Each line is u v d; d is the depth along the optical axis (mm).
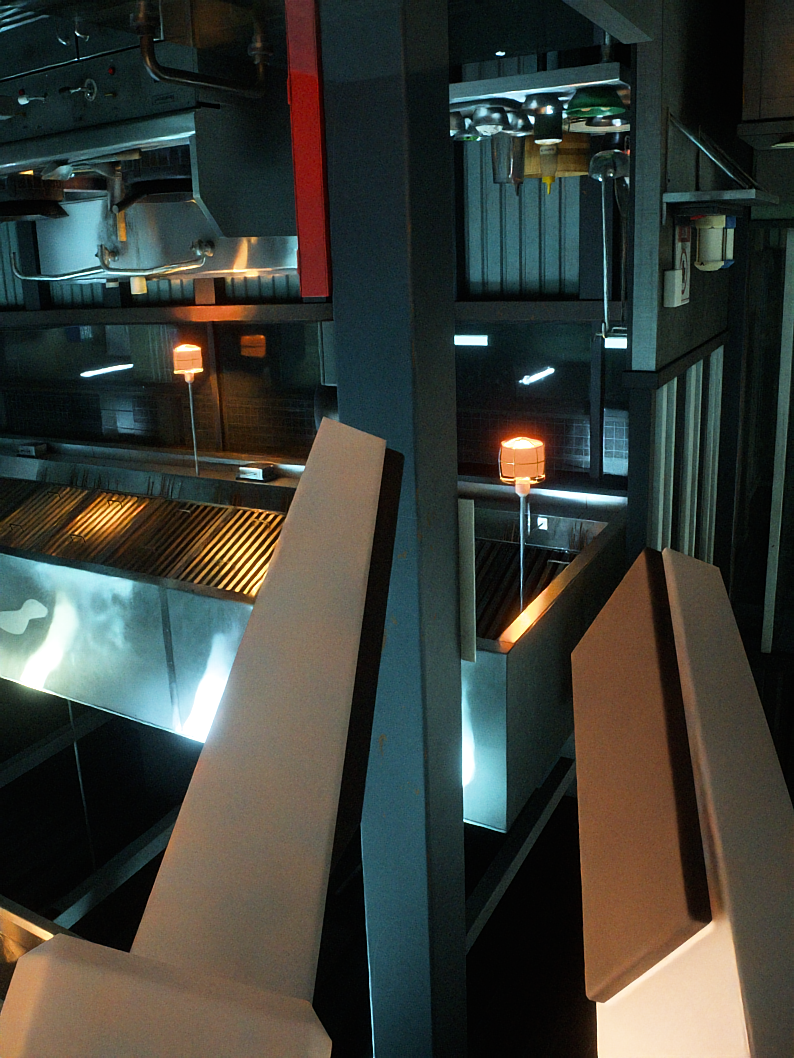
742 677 74
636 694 76
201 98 2839
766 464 4343
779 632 4798
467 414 11963
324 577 64
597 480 3727
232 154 3002
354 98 1194
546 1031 3103
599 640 86
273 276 4396
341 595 64
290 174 3300
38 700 5462
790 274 3183
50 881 3977
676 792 65
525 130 2615
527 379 6347
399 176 1188
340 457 73
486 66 3618
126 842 4297
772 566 3457
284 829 51
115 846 4254
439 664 1405
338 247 1260
